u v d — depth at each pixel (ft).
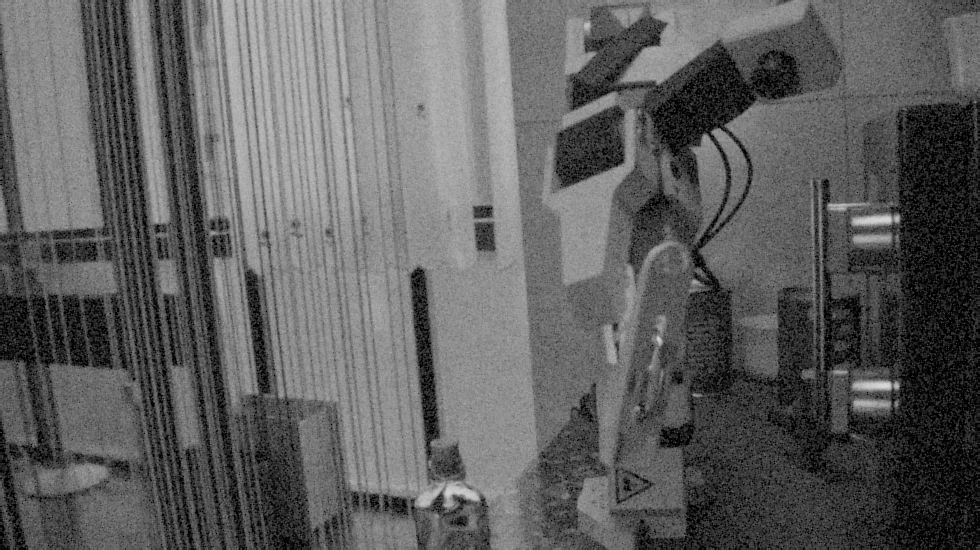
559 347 3.239
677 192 1.091
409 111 7.758
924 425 1.260
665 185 1.087
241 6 8.320
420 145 7.868
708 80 1.079
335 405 8.618
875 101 2.643
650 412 0.922
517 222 7.598
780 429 2.235
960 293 1.211
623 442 0.955
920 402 1.258
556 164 1.072
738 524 1.689
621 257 0.969
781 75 1.001
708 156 2.894
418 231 7.911
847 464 1.945
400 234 8.216
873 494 1.762
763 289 2.891
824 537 1.591
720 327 2.546
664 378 0.907
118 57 4.343
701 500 1.791
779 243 2.844
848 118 2.686
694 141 1.177
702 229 2.944
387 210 8.159
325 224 8.244
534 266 3.227
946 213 1.201
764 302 2.897
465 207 7.729
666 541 1.641
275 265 8.767
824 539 1.583
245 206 8.881
